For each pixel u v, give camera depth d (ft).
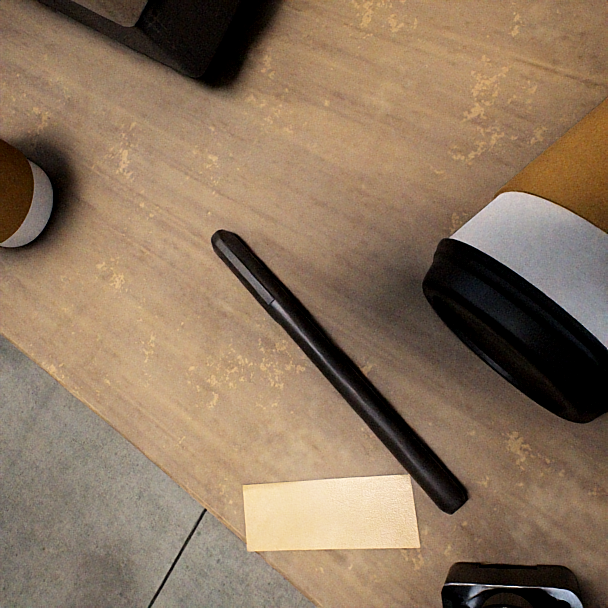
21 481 4.457
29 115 0.954
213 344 0.768
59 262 0.888
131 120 0.875
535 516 0.599
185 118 0.838
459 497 0.601
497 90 0.676
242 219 0.779
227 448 0.739
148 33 0.683
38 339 0.881
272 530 0.699
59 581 4.196
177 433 0.769
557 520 0.591
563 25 0.659
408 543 0.639
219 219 0.793
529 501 0.603
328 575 0.668
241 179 0.789
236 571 3.713
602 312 0.421
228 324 0.764
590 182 0.442
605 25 0.643
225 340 0.762
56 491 4.325
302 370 0.716
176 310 0.798
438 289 0.492
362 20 0.754
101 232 0.866
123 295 0.835
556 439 0.601
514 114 0.664
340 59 0.758
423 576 0.630
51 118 0.936
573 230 0.434
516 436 0.615
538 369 0.438
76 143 0.909
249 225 0.774
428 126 0.700
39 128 0.942
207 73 0.830
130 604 3.961
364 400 0.647
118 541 4.067
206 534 3.827
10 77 0.981
